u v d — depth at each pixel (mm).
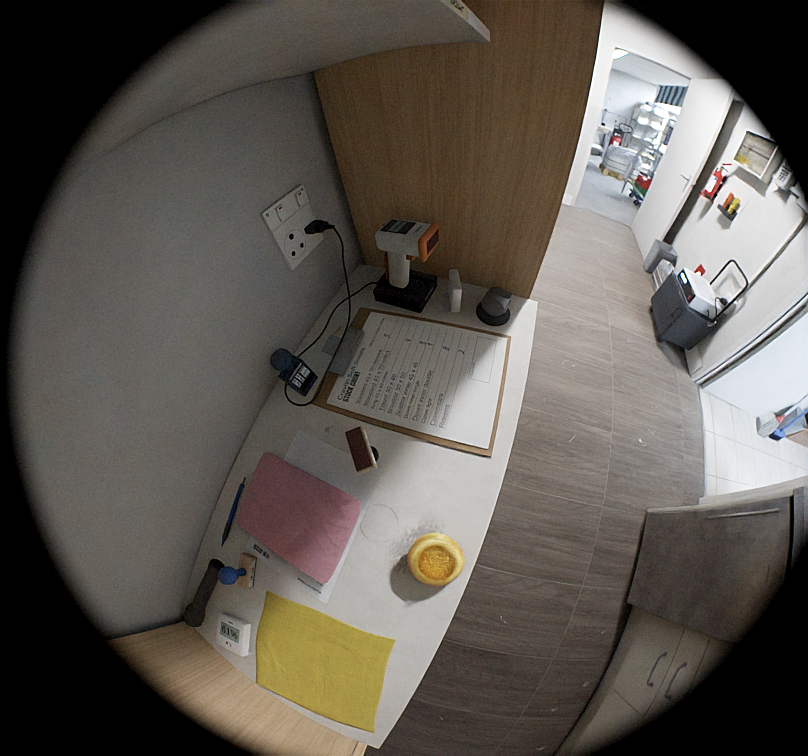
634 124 3162
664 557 626
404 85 209
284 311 409
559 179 266
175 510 240
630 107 2837
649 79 1819
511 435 362
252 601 243
